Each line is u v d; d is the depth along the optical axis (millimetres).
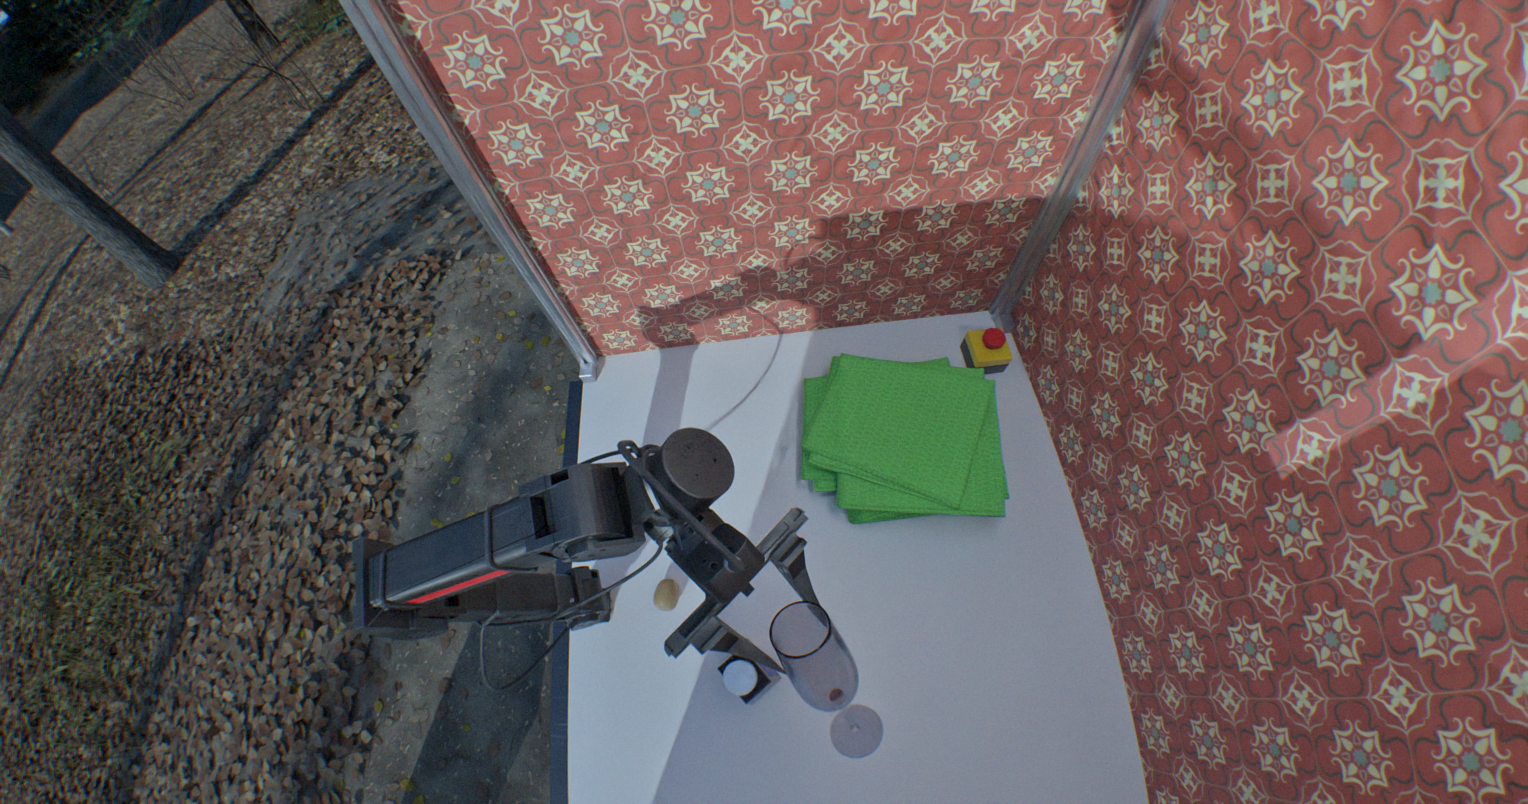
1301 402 359
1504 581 168
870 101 571
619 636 769
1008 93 560
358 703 1504
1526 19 112
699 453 392
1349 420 309
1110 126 564
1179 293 507
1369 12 221
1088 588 709
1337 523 320
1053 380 811
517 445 1925
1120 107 538
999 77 541
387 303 2354
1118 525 659
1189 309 494
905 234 776
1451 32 165
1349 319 302
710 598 405
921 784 618
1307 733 323
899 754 642
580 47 493
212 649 1758
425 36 457
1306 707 330
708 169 649
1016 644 689
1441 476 226
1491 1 130
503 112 549
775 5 469
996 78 542
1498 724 149
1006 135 615
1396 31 205
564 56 499
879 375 827
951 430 764
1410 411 252
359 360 2248
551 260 776
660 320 938
